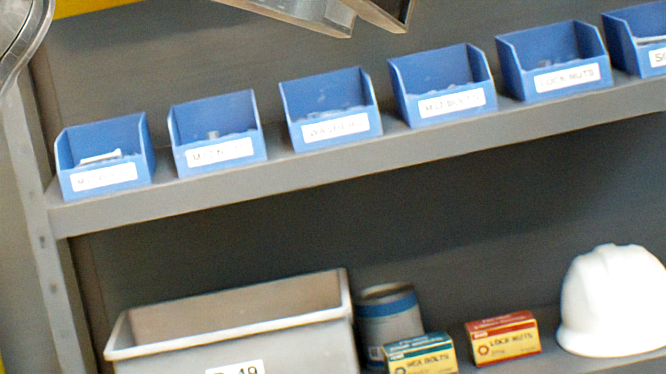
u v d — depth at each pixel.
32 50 0.684
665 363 2.688
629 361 2.695
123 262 3.171
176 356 2.767
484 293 3.142
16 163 2.712
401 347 2.864
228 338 2.748
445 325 3.149
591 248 3.127
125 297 3.175
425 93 2.932
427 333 3.129
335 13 0.833
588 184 3.120
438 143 2.684
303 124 2.728
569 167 3.119
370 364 2.986
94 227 2.720
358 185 3.141
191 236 3.162
